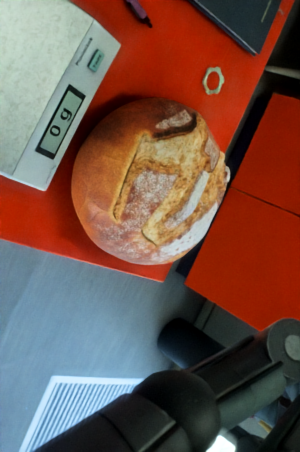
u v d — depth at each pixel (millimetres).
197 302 2471
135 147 535
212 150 608
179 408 111
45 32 449
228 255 2008
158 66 615
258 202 1974
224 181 641
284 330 137
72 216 615
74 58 491
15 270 1658
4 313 1691
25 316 1761
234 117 753
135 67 591
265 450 117
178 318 2395
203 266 2078
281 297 1801
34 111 477
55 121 512
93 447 96
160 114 554
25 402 1921
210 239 2089
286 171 1920
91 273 1907
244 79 735
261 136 2042
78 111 537
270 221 1915
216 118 726
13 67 442
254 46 694
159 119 551
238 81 728
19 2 416
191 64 651
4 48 427
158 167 550
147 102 563
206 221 643
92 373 2136
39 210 578
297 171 1886
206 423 111
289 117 1969
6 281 1648
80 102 531
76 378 2075
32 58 452
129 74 590
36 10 432
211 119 719
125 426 103
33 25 437
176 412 110
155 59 607
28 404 1937
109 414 108
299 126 1926
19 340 1782
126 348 2229
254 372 127
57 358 1953
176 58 629
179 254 654
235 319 2382
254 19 672
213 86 696
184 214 592
